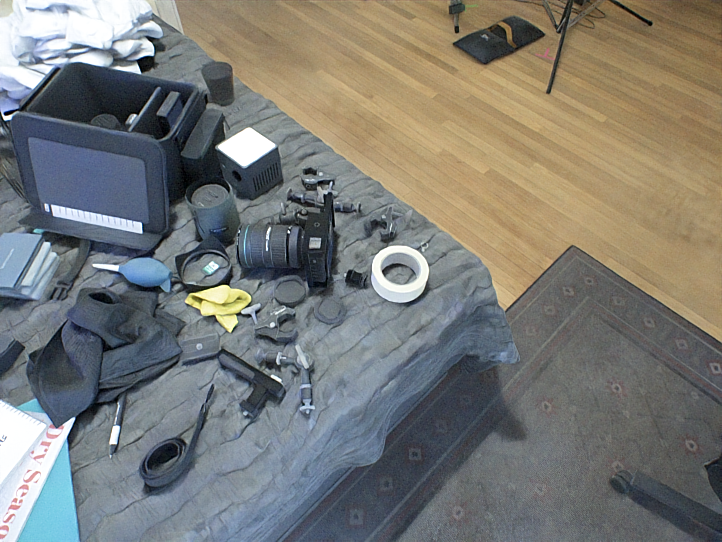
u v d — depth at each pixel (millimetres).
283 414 829
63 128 930
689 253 1834
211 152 1067
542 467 1370
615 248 1839
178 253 1018
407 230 1071
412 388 1043
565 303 1687
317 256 913
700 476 1368
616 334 1621
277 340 891
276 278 991
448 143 2159
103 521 720
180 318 930
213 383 859
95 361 801
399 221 1086
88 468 757
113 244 1026
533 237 1860
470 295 994
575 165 2097
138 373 850
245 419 821
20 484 724
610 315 1663
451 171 2056
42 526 694
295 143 1225
